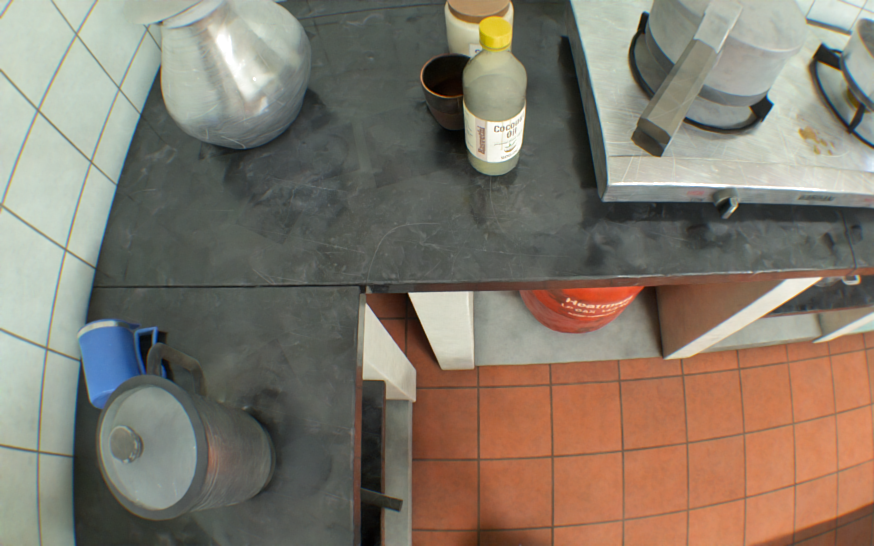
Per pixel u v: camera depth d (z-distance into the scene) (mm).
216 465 391
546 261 617
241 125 606
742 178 556
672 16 485
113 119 694
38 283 528
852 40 506
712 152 560
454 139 691
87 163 636
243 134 625
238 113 587
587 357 1371
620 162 566
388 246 640
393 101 725
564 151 673
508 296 1453
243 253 652
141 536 513
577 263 613
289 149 708
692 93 401
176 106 578
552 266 614
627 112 587
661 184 566
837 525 1071
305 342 602
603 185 590
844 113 574
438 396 1367
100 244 678
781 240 602
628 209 635
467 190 661
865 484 1102
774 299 817
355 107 726
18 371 471
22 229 495
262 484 504
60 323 572
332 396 575
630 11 658
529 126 692
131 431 342
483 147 605
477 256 626
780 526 1114
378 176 678
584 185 652
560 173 661
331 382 582
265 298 626
